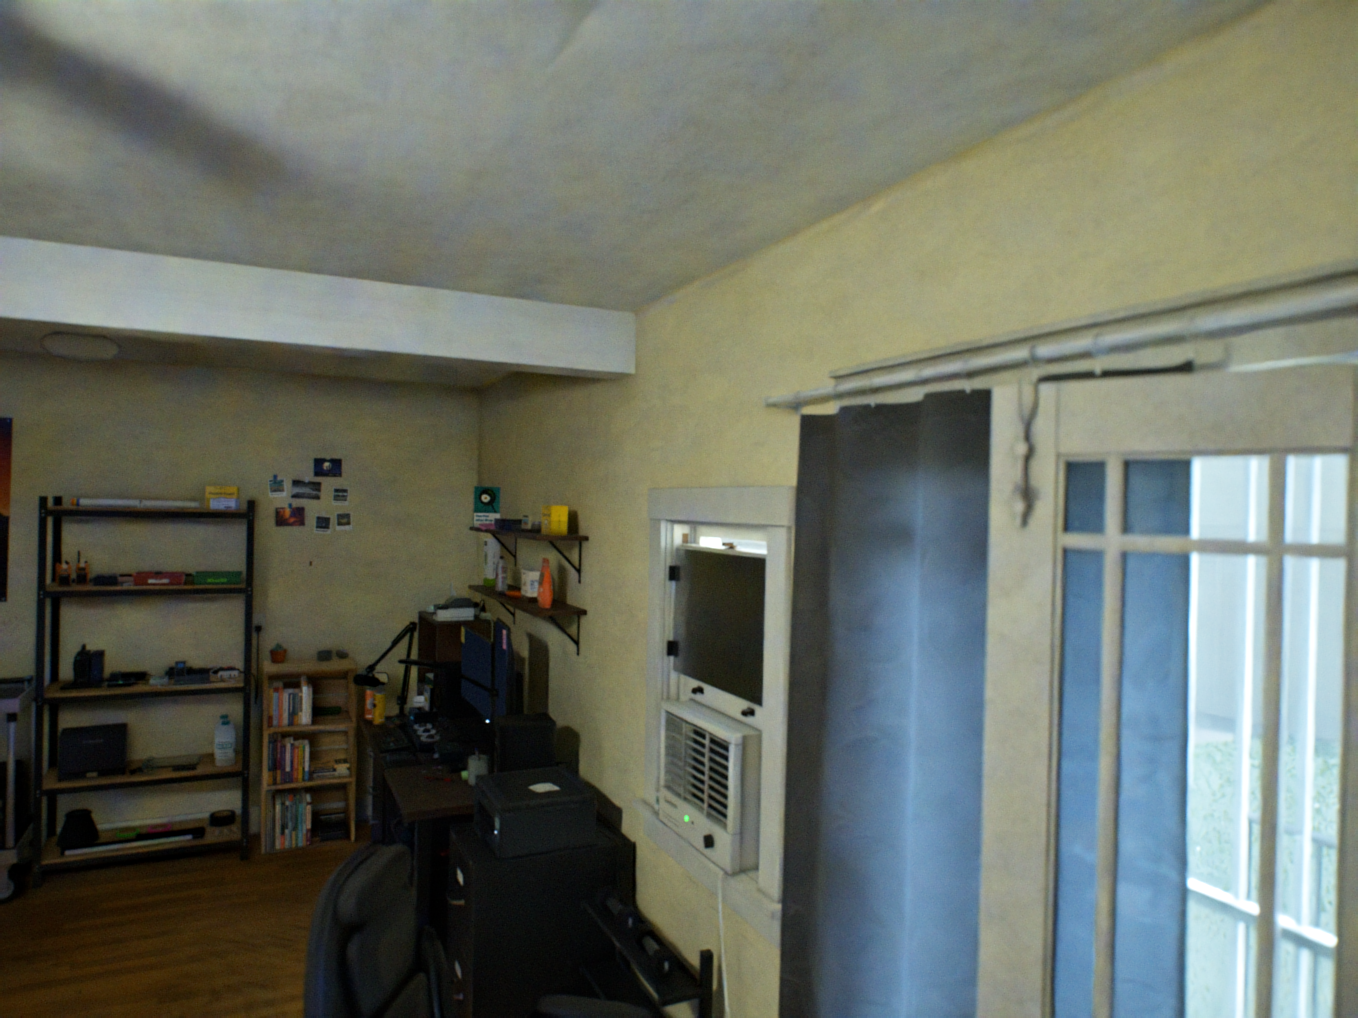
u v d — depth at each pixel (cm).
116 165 188.3
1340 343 111.4
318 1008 149.6
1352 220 112.2
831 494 203.7
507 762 338.8
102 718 460.2
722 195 198.8
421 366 463.0
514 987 293.7
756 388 244.7
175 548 473.5
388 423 519.5
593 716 354.9
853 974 187.4
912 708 177.4
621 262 255.7
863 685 186.9
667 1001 244.1
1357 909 107.0
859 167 180.7
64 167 190.1
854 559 188.0
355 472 512.0
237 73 146.2
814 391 204.6
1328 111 114.9
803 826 208.7
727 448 259.0
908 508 181.3
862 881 186.7
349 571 511.3
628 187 195.1
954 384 172.8
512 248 244.0
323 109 159.1
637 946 268.7
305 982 150.9
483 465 531.1
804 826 208.4
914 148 170.6
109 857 430.1
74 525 453.9
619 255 248.6
